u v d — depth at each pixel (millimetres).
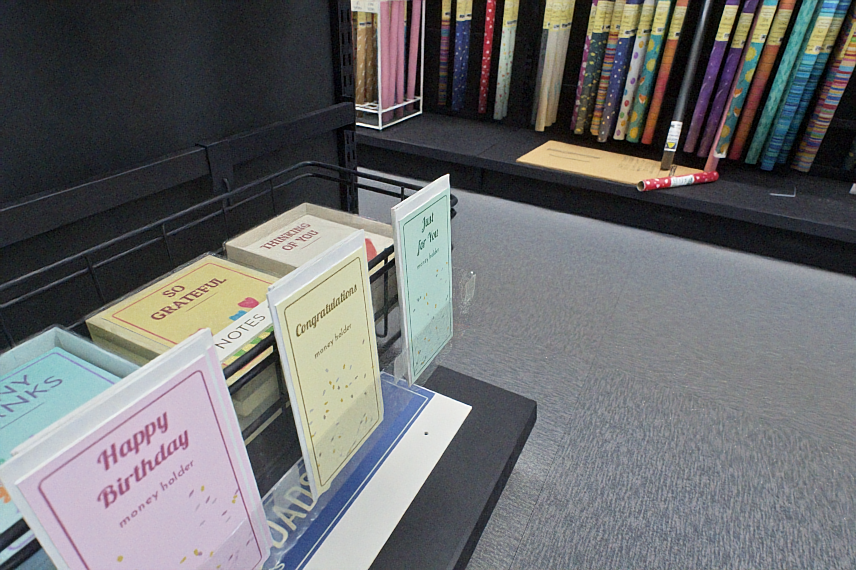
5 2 352
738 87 1551
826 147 1740
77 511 217
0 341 407
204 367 262
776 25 1502
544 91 1852
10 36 360
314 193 705
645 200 1629
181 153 472
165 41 460
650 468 882
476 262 1481
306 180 683
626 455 904
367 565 565
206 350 263
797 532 789
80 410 215
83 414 212
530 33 2016
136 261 494
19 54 367
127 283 492
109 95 430
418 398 787
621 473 871
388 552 583
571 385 1052
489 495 653
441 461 693
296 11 587
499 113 2078
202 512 280
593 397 1025
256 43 549
